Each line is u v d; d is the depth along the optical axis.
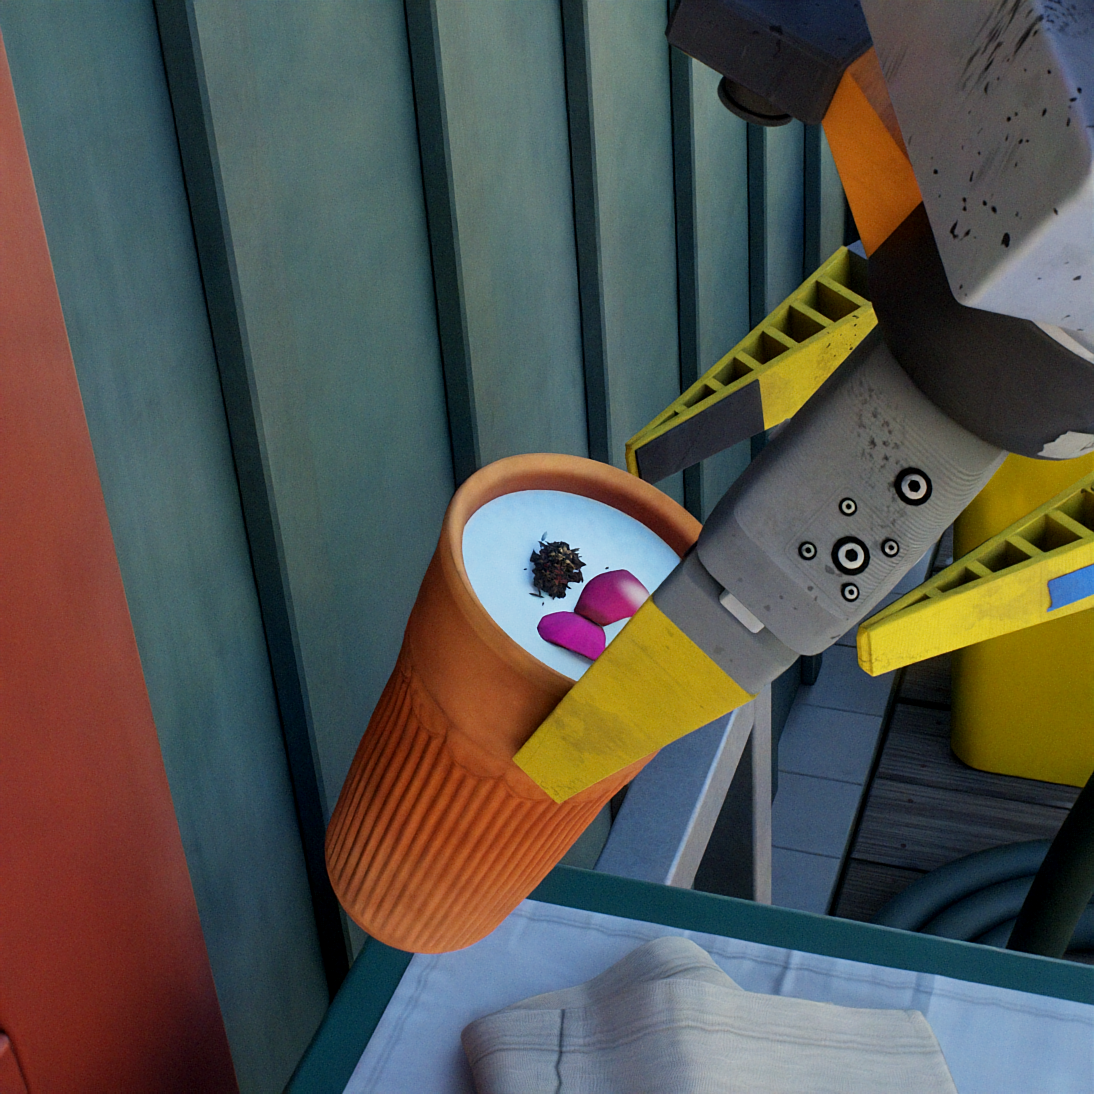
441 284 1.148
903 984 0.751
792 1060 0.698
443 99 1.083
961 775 2.366
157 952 0.756
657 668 0.401
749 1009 0.710
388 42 1.047
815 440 0.368
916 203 0.381
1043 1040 0.723
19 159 0.604
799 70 0.372
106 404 0.819
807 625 0.362
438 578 0.489
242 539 0.956
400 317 1.111
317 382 1.016
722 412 0.594
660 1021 0.697
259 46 0.909
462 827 0.516
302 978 1.092
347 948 1.105
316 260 0.996
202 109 0.832
